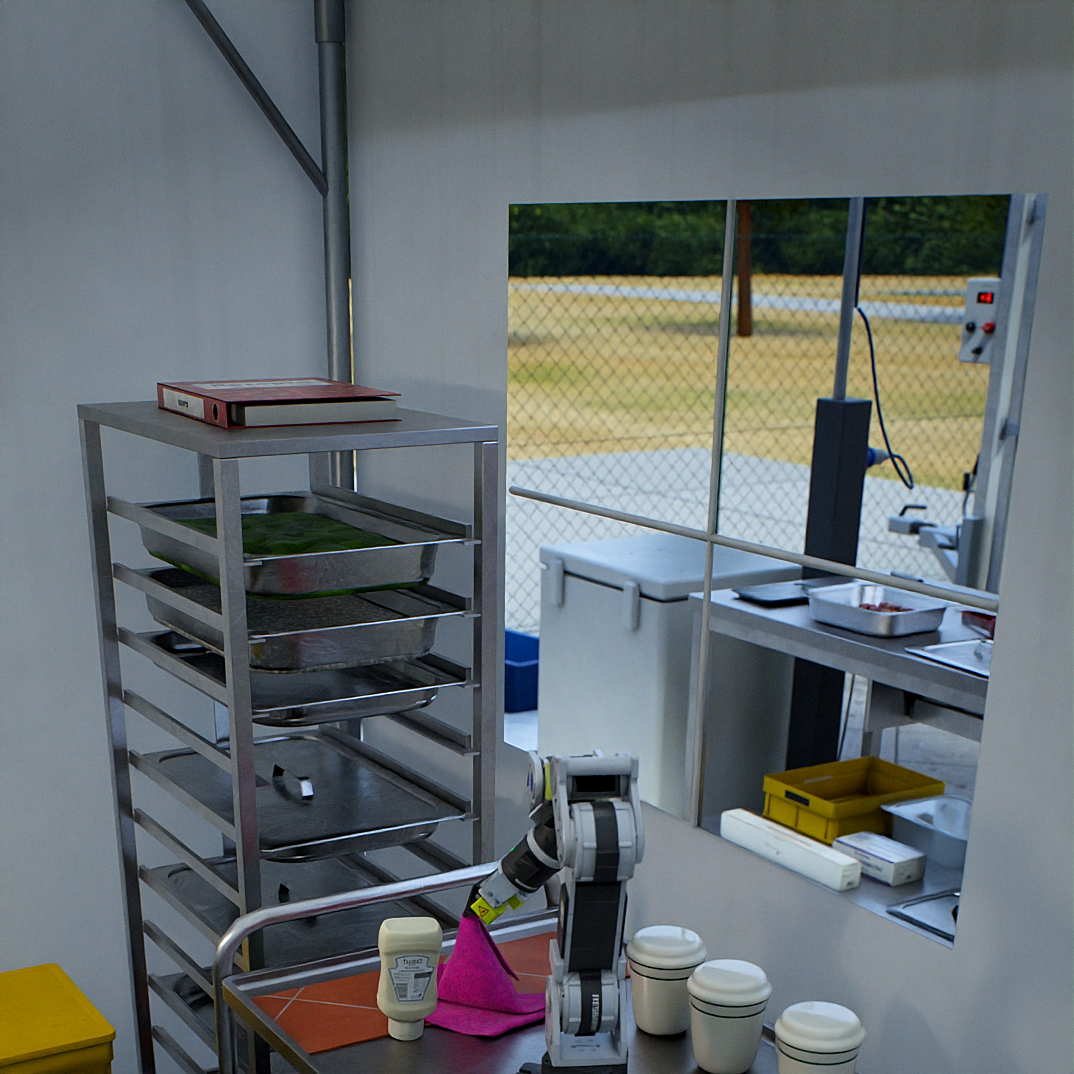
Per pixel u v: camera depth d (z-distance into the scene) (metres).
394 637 2.314
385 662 2.327
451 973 2.013
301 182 2.618
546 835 1.862
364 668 2.603
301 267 2.667
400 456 2.677
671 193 1.987
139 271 2.550
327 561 2.220
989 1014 1.816
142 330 2.584
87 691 2.756
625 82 2.008
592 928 1.695
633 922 2.410
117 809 2.749
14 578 2.632
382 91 2.486
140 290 2.561
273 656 2.251
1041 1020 1.749
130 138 2.473
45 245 2.471
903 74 1.642
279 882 2.774
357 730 2.977
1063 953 1.702
